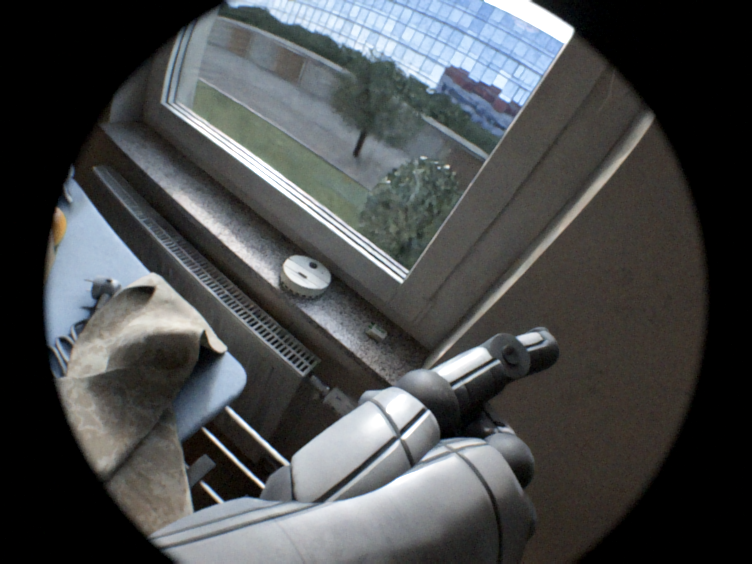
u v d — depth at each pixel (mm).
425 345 715
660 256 330
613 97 319
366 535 53
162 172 727
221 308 631
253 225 747
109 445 257
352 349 601
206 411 353
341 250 692
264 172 729
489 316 475
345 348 601
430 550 54
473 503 61
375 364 600
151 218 700
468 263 587
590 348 418
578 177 443
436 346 685
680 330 346
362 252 672
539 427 512
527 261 451
